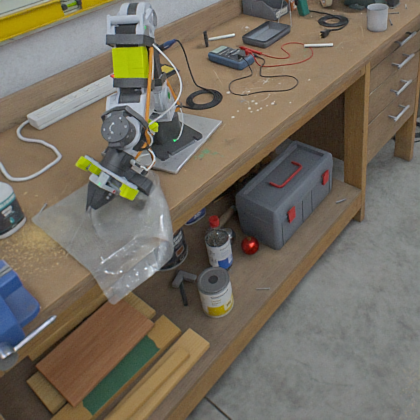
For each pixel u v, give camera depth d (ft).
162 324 5.023
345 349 5.374
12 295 2.762
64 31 4.724
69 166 3.867
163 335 4.914
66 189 3.620
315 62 5.157
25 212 3.432
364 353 5.318
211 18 6.146
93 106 4.681
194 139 4.017
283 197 5.711
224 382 5.155
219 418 4.848
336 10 6.452
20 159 4.000
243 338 5.079
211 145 3.976
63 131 4.328
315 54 5.327
